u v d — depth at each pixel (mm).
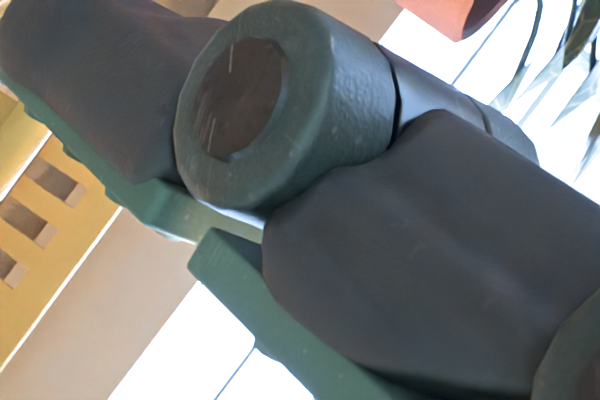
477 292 78
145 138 101
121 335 640
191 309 649
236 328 647
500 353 75
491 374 75
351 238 85
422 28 660
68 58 112
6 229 552
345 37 92
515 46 705
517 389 74
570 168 4466
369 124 91
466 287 78
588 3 421
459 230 84
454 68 675
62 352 641
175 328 649
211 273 92
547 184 86
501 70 704
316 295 84
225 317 648
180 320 649
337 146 90
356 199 87
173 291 641
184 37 111
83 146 108
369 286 82
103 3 114
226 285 91
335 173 89
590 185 4456
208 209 102
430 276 80
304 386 83
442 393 81
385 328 80
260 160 91
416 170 89
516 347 74
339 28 93
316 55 90
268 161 90
